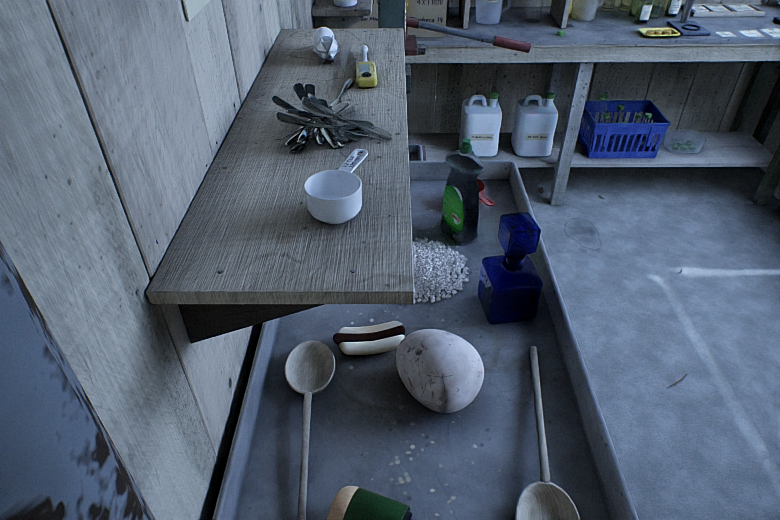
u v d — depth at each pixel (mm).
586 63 2595
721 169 3381
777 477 1831
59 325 488
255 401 1031
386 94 1093
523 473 940
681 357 2230
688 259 2712
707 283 2575
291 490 919
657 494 1787
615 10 2855
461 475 938
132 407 623
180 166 761
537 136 2967
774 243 2807
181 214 764
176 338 747
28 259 447
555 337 1180
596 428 958
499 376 1100
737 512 1741
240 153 910
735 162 2984
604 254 2746
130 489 250
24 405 176
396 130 971
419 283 1289
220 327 775
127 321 611
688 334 2327
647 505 1759
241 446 937
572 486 921
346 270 677
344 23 2024
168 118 721
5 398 167
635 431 1967
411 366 985
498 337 1181
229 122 989
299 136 914
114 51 583
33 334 180
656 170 3377
